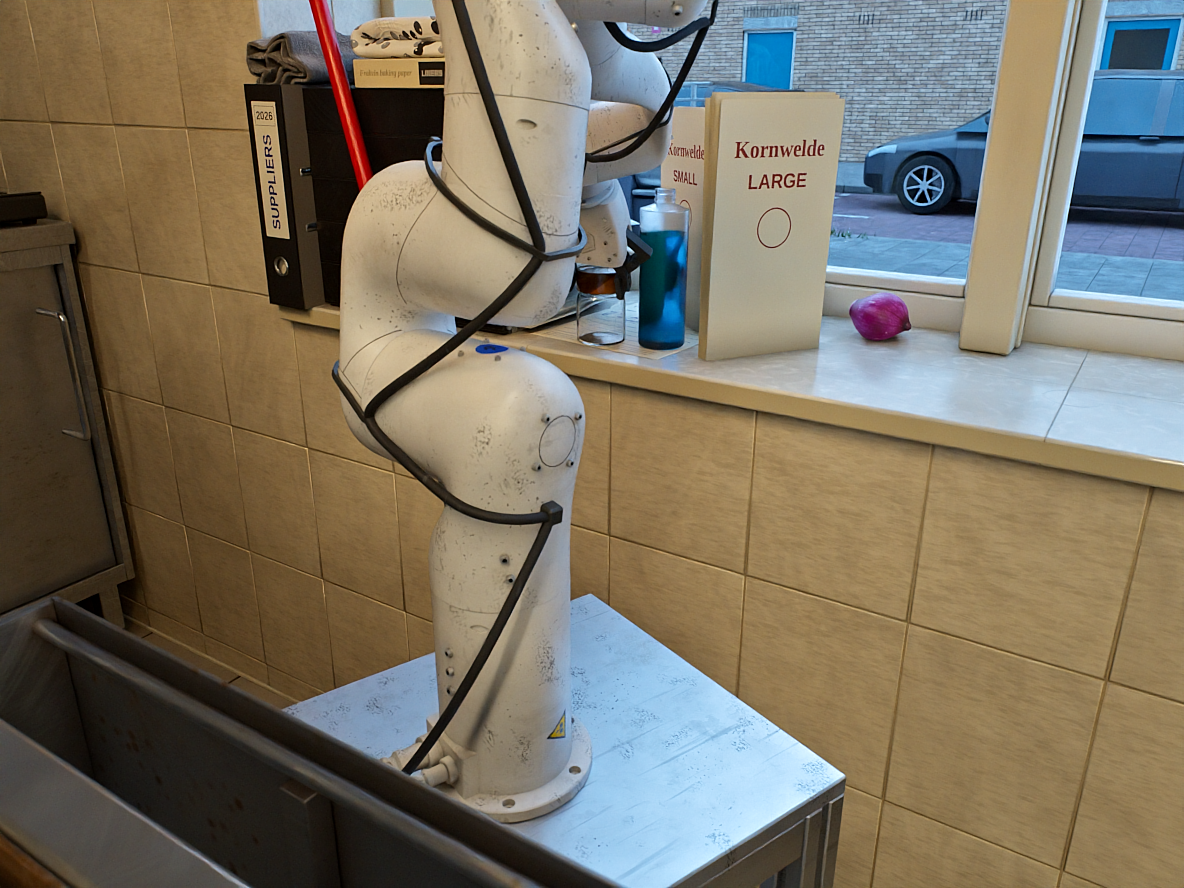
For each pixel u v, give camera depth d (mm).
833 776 661
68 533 1845
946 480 969
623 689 756
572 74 505
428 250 532
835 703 1127
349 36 1434
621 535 1231
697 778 659
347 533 1556
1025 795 1027
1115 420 925
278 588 1720
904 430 950
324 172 1321
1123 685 935
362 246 571
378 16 1489
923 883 1136
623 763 673
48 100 1649
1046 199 1157
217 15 1352
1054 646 959
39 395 1745
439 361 562
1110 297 1177
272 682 1832
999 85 1062
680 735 702
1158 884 975
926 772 1087
